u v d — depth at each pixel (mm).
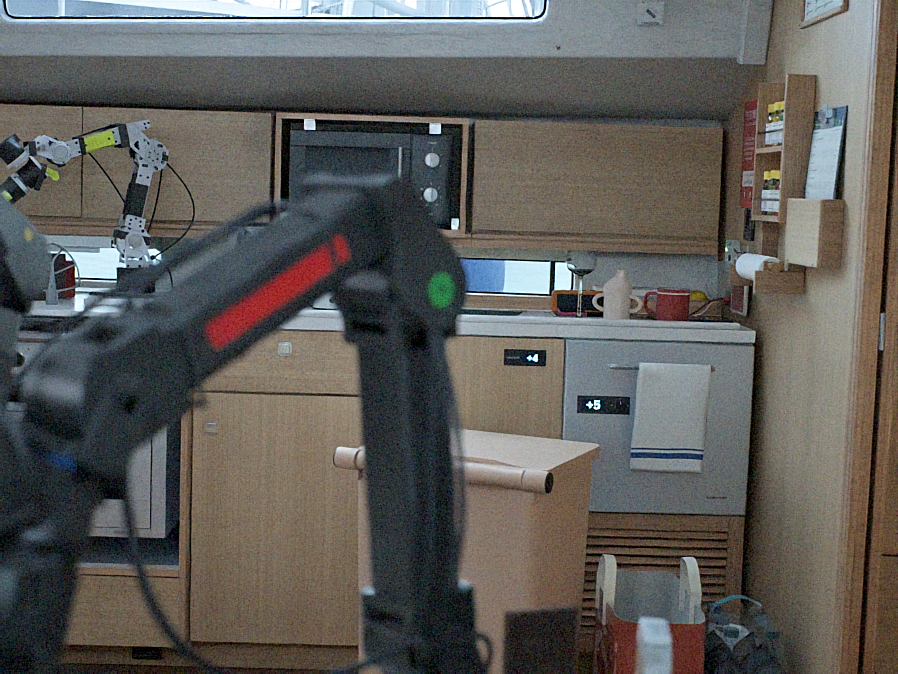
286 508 3520
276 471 3510
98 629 3492
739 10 3539
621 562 3543
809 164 3085
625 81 3755
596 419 3492
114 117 3910
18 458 772
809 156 3096
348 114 3831
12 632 752
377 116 3831
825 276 2983
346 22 3605
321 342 3480
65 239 3906
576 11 3564
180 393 837
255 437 3501
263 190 3935
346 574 3538
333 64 3693
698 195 3954
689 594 3231
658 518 3534
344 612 3548
